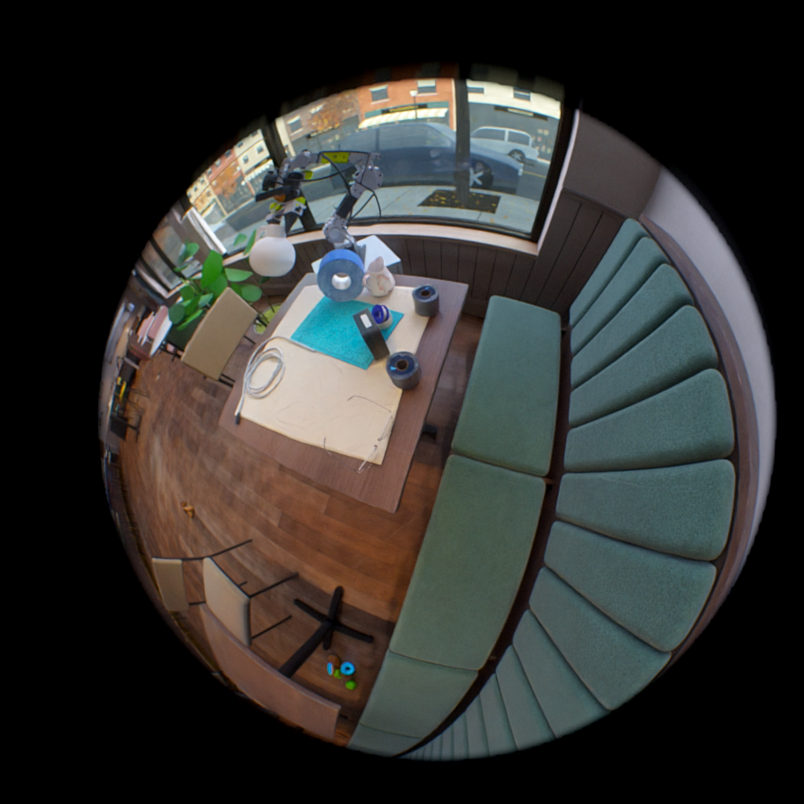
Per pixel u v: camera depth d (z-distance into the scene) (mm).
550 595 398
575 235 642
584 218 542
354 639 808
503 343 788
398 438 398
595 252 669
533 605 441
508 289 1111
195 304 500
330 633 773
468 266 1042
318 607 870
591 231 583
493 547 577
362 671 719
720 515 92
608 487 366
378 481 375
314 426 411
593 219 523
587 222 552
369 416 412
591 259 715
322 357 463
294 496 1077
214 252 430
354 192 400
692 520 141
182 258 413
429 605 527
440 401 1215
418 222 918
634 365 356
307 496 1076
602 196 397
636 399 351
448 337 463
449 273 1128
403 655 478
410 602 534
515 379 739
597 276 542
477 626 496
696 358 181
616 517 311
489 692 319
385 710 336
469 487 636
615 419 401
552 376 738
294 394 437
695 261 186
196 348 500
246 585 877
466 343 1330
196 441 1214
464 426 695
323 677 664
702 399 167
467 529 598
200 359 533
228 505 1055
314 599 887
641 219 274
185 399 1370
